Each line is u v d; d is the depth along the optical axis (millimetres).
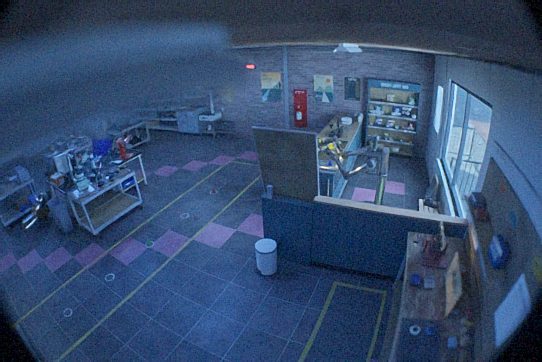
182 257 3626
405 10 525
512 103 1438
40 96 207
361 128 6679
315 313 2684
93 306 2602
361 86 6425
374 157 3531
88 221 3695
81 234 3979
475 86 2420
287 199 3211
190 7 769
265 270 3252
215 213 4659
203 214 4637
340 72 6518
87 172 4574
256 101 7885
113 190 4984
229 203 4945
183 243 3916
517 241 1112
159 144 8183
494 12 405
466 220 2310
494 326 1006
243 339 2404
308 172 2898
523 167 1230
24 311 2148
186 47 446
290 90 7304
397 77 5918
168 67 374
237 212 4669
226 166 6435
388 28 565
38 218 3932
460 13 458
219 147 7625
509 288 1023
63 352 1820
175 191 5413
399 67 5793
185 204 4949
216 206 4864
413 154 6455
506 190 1445
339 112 6908
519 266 993
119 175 4374
